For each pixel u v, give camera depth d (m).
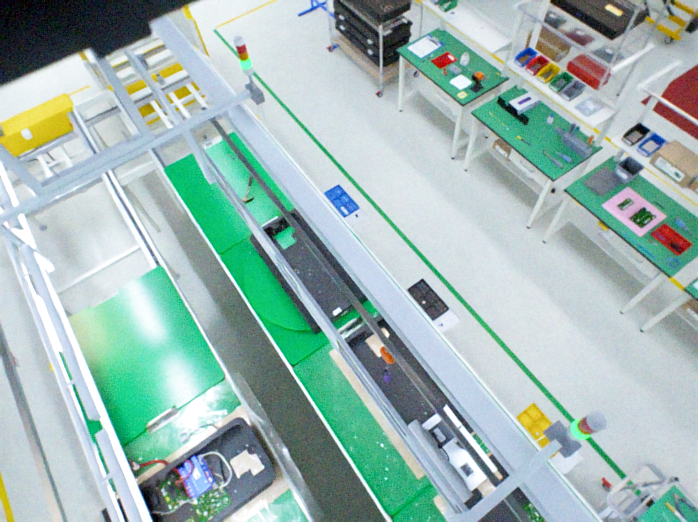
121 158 2.710
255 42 6.234
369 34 5.195
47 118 4.608
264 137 2.871
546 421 2.979
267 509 2.828
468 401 2.042
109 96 4.747
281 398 3.940
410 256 4.524
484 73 4.537
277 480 2.899
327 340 3.321
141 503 2.246
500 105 4.318
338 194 3.946
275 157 2.787
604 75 4.789
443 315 3.371
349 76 5.805
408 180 4.970
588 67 5.170
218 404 3.150
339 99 5.621
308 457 3.704
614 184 3.815
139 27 0.463
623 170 3.722
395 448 2.950
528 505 2.741
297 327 3.338
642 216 3.649
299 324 3.348
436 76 4.557
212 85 3.127
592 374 3.883
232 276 3.620
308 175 5.085
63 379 2.269
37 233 4.926
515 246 4.508
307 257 3.609
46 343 2.366
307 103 5.621
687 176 3.206
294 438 3.779
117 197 4.112
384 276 2.361
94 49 0.455
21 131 4.543
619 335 4.028
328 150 5.241
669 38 5.672
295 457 3.710
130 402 3.192
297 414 3.869
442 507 2.774
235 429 3.059
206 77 3.169
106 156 2.640
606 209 3.704
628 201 3.723
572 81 3.853
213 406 3.145
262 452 2.888
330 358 3.257
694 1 6.095
